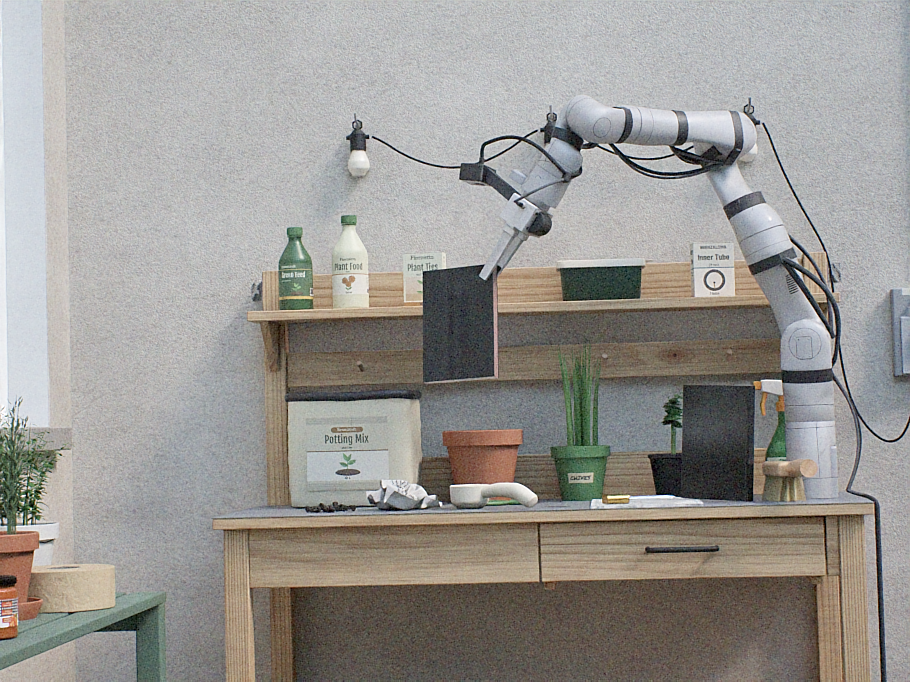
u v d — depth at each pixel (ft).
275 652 12.952
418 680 13.043
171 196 13.340
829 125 13.006
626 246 13.075
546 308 12.509
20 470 10.047
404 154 13.145
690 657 12.907
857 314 12.930
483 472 12.322
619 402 13.027
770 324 12.973
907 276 12.916
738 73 13.072
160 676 10.154
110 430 13.294
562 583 12.999
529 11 13.205
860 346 12.918
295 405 12.401
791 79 13.041
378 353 13.044
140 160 13.370
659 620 12.935
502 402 13.090
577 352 12.938
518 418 13.076
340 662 13.091
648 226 13.069
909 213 12.935
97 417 13.306
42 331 12.840
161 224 13.336
